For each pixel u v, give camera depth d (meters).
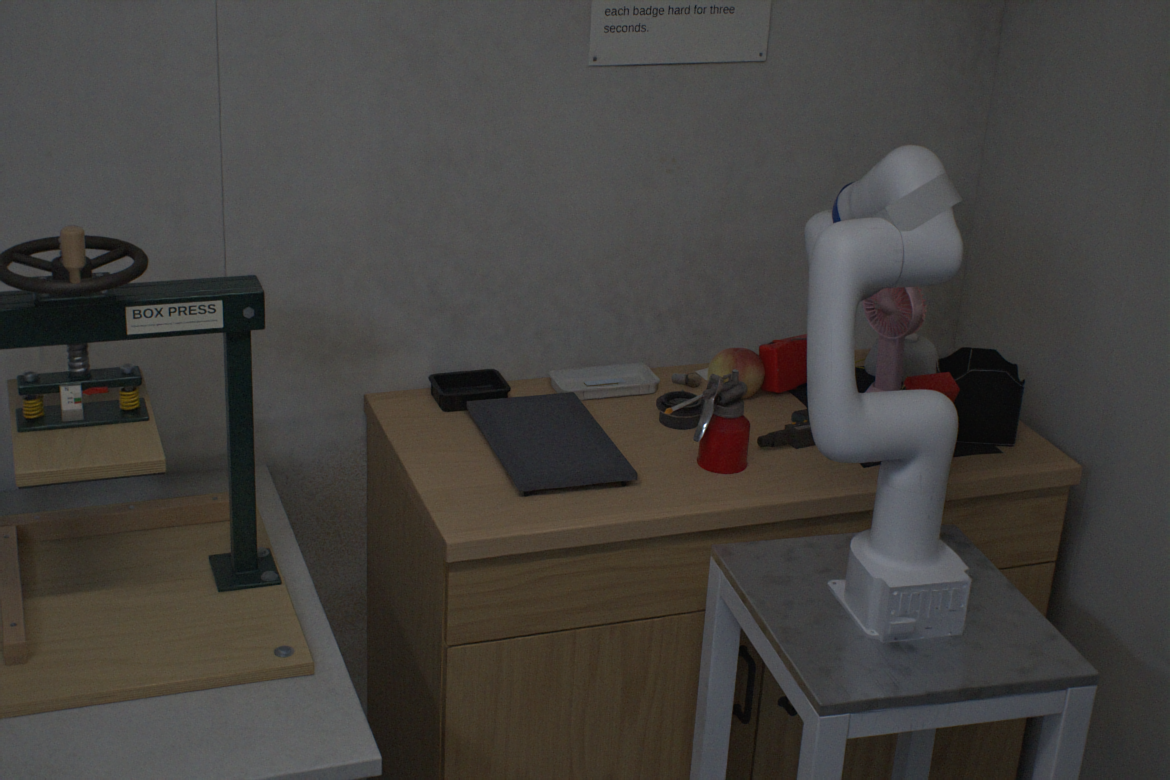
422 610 2.264
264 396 2.438
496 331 2.520
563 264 2.513
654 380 2.528
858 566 1.990
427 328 2.481
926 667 1.919
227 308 1.974
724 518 2.205
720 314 2.637
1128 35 2.316
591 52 2.389
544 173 2.444
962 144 2.660
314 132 2.308
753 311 2.655
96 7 2.149
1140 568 2.394
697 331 2.636
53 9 2.133
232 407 2.042
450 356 2.511
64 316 1.914
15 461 1.884
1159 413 2.324
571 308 2.546
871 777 2.498
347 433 2.506
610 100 2.433
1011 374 2.448
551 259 2.503
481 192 2.424
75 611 2.045
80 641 1.985
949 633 1.986
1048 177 2.520
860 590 1.988
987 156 2.668
